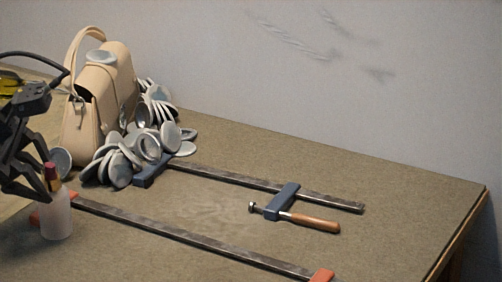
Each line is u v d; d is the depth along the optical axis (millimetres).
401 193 1546
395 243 1415
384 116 1628
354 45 1600
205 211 1490
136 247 1398
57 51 1944
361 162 1639
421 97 1578
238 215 1481
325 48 1630
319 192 1547
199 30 1745
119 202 1512
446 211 1497
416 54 1550
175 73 1815
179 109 1821
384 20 1553
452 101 1553
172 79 1825
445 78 1542
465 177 1599
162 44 1801
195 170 1586
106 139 1600
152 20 1790
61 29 1913
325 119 1690
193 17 1740
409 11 1525
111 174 1525
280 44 1672
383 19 1553
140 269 1348
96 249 1392
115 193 1537
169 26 1776
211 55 1755
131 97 1778
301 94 1693
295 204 1512
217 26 1722
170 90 1838
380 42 1573
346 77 1633
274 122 1748
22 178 1574
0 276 1328
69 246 1398
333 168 1619
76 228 1442
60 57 1947
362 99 1636
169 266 1355
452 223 1466
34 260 1364
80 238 1417
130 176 1562
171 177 1585
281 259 1374
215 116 1796
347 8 1578
